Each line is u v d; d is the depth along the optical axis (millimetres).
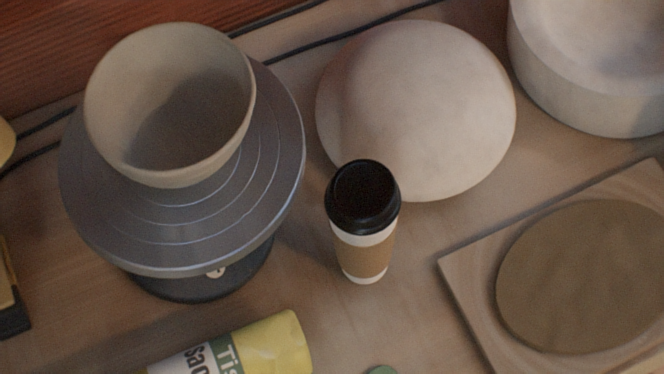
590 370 1028
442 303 1079
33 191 1161
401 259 1105
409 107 1112
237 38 1253
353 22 1258
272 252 1114
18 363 1062
